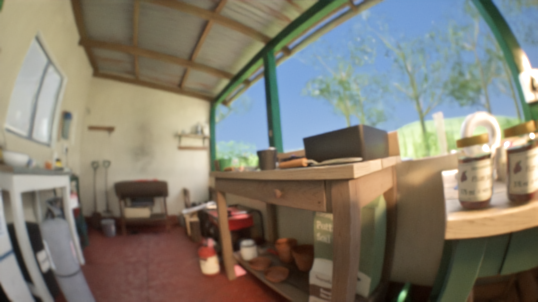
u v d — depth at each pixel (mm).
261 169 724
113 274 724
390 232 628
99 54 1552
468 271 99
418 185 615
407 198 652
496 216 81
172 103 2762
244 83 2576
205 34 1649
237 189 901
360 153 507
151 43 1692
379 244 554
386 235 641
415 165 638
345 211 401
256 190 741
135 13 1114
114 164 1995
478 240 106
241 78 2185
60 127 993
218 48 1982
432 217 530
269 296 852
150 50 1734
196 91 3076
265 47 1728
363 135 509
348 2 1095
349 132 537
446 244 395
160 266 1090
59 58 736
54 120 907
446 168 509
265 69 1679
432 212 535
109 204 1813
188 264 1225
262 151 713
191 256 1392
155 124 2531
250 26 1653
